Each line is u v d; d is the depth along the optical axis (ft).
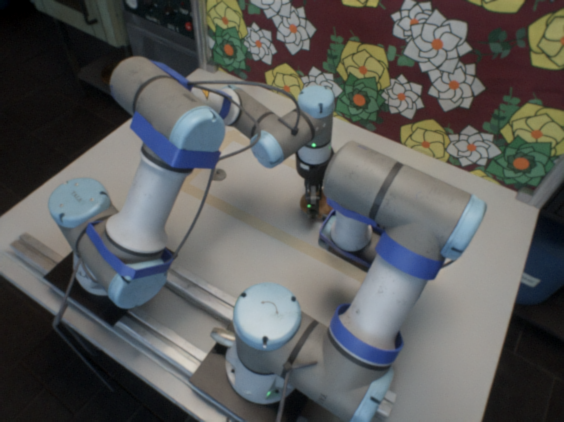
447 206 1.420
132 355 2.464
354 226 1.879
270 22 3.587
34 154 6.723
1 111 7.355
